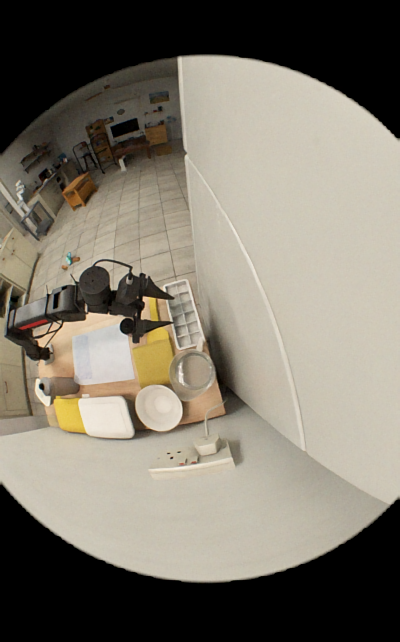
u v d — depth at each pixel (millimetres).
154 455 280
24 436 217
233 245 212
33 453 146
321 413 94
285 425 166
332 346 80
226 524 71
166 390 482
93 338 552
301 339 115
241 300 249
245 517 77
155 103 1538
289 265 108
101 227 1862
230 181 144
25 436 222
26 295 1514
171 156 2628
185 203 1936
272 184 85
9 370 907
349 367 66
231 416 472
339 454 64
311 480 98
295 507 67
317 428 98
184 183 2124
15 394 881
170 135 3014
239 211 156
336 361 78
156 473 184
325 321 84
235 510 92
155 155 2729
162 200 1976
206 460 203
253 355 255
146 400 474
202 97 70
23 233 2074
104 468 199
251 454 220
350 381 65
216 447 228
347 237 50
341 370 73
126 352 539
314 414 104
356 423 55
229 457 198
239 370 397
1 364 786
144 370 518
